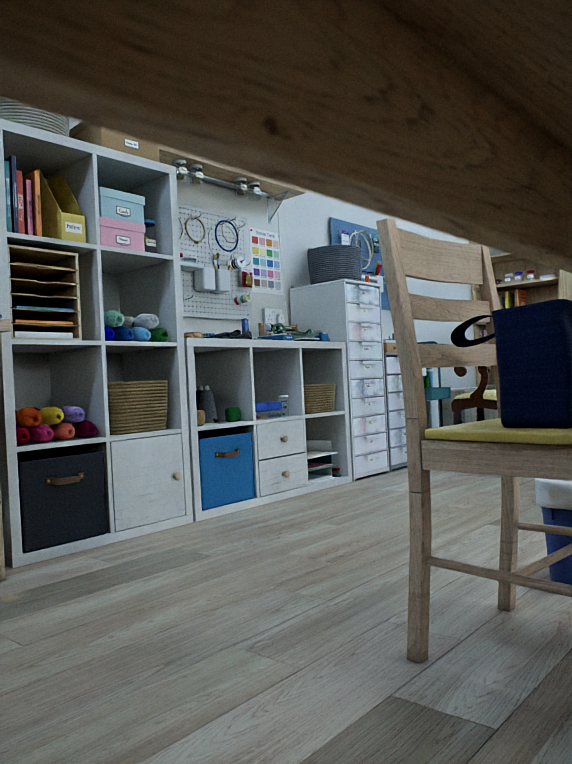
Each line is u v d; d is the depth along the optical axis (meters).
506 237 0.391
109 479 2.299
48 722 1.050
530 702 1.037
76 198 2.379
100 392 2.310
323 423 3.496
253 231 3.507
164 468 2.484
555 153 0.466
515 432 1.033
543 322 1.065
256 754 0.931
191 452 2.596
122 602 1.640
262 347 2.943
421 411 1.194
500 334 1.119
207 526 2.494
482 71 0.360
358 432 3.474
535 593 1.550
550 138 0.459
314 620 1.452
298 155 0.239
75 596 1.706
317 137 0.249
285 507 2.800
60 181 2.419
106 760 0.933
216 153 0.225
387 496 2.938
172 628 1.445
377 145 0.281
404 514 2.532
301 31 0.244
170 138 0.209
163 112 0.192
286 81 0.236
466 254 1.428
